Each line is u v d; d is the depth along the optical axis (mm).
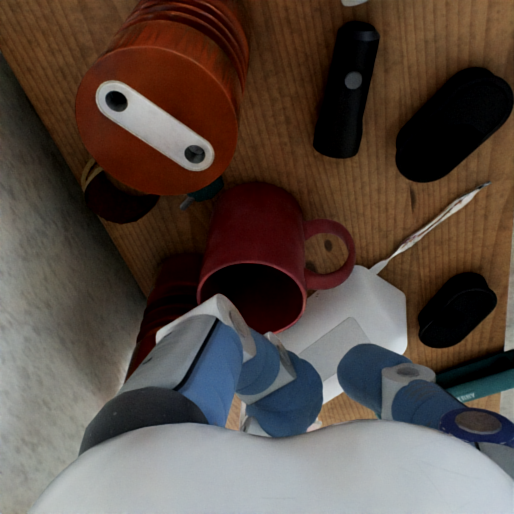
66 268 429
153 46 224
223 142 254
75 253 446
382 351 169
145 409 70
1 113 381
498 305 508
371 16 334
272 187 419
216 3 296
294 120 385
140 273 498
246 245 362
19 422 346
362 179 417
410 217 441
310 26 340
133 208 426
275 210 398
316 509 51
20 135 399
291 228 395
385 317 451
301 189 426
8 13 341
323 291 492
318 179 419
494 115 350
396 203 431
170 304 445
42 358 380
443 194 424
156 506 51
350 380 170
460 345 551
